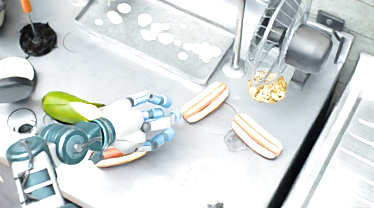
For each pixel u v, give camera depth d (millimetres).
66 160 1195
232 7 1650
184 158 1460
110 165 1430
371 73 1574
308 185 1439
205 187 1424
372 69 1562
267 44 1403
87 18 1659
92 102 1535
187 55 1601
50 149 1182
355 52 1570
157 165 1451
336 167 1469
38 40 1623
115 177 1435
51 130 1214
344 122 1522
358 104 1554
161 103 1399
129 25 1648
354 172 1462
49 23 1656
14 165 1132
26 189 1082
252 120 1473
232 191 1417
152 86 1559
